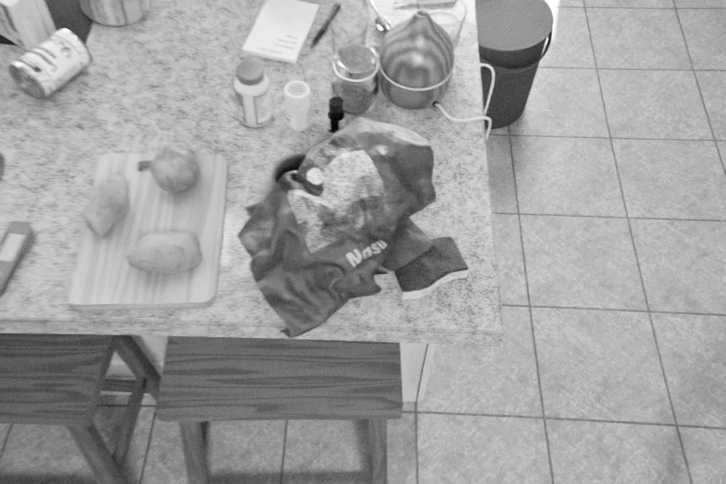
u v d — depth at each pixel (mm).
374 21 1495
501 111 2547
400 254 1152
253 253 1068
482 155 1318
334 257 1043
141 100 1360
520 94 2521
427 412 2020
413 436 1981
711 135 2626
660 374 2112
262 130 1332
